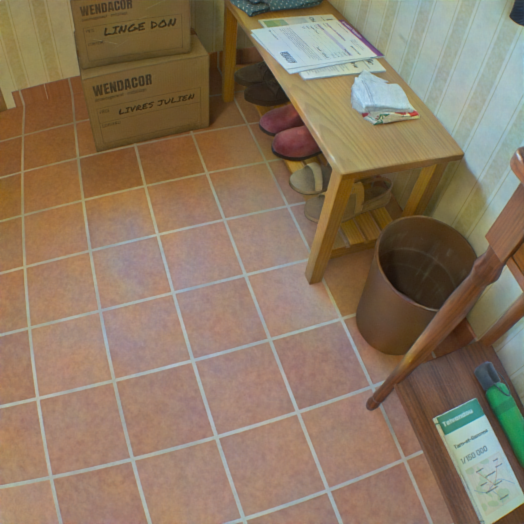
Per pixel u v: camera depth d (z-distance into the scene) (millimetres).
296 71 1078
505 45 807
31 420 1023
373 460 1033
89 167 1485
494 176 958
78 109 1652
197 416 1069
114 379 1103
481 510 775
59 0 1379
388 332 1089
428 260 1164
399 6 1093
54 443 999
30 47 1481
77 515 913
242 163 1532
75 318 1184
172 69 1371
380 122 995
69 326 1170
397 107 1008
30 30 1427
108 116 1423
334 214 1047
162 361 1139
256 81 1525
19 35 1424
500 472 818
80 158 1506
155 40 1300
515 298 977
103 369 1114
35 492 929
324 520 950
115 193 1428
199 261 1309
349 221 1243
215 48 1774
